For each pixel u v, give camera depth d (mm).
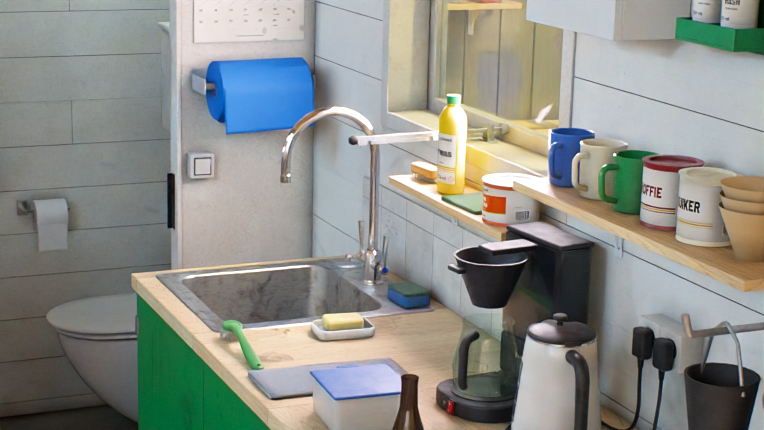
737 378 2283
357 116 3661
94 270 5363
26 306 5294
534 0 2851
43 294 5308
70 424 5309
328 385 2862
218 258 4294
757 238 2372
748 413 2224
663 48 2751
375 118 3928
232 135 4231
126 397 4969
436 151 3620
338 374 2921
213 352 3263
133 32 5231
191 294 3655
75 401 5438
